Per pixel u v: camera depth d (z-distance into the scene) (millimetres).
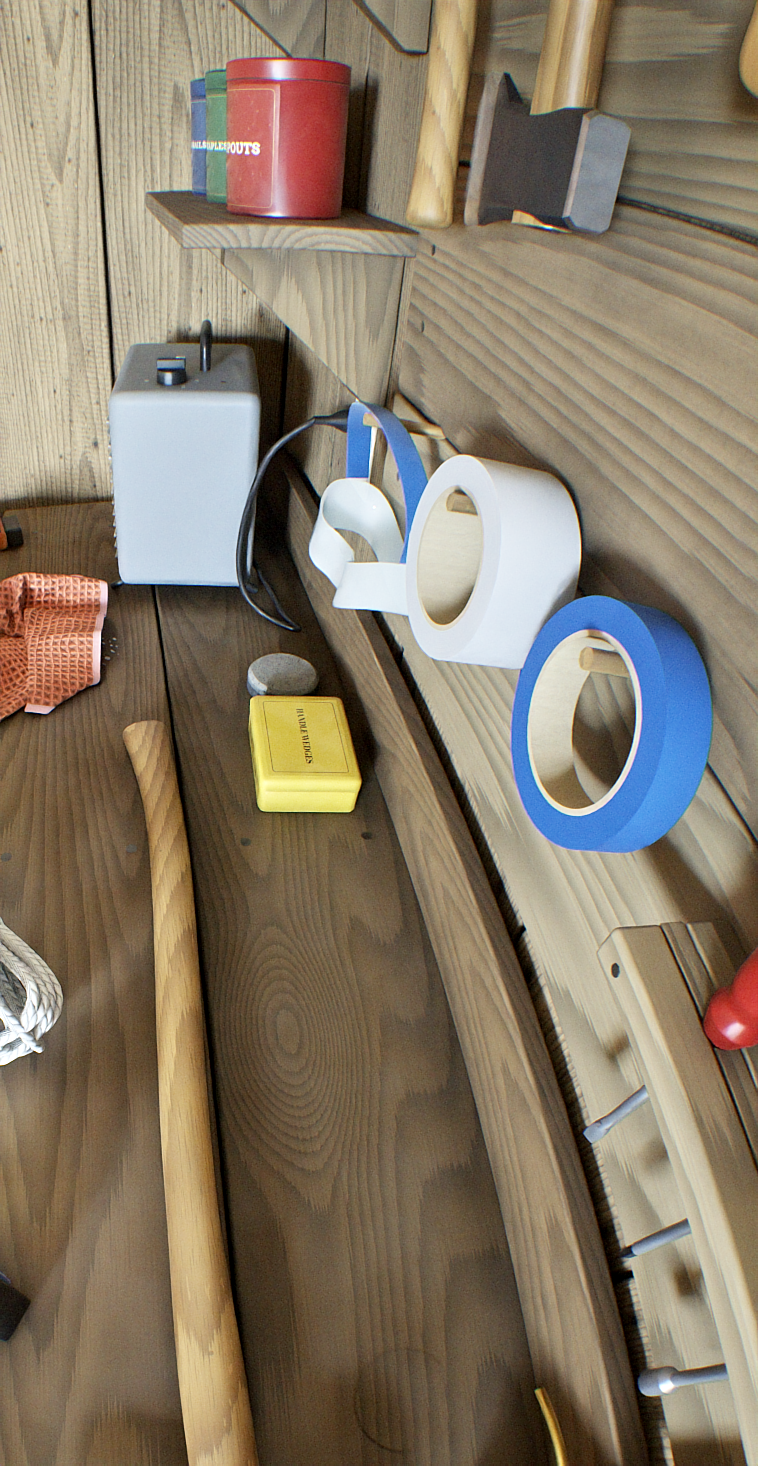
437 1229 468
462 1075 528
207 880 638
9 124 639
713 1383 257
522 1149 439
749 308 182
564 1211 385
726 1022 222
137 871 647
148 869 648
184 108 630
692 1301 279
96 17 536
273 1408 413
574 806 312
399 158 444
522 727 339
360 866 639
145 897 632
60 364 916
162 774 674
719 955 254
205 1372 406
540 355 326
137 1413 416
